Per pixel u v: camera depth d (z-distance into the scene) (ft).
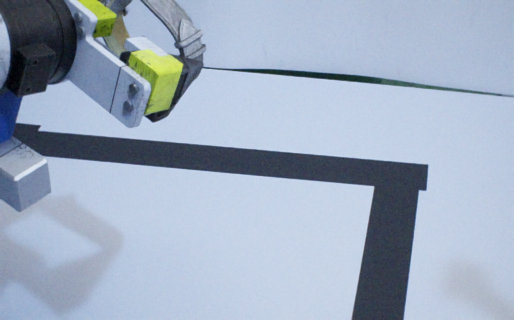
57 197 3.182
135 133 3.440
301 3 3.573
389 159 3.307
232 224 3.072
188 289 2.859
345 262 2.934
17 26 1.885
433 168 3.267
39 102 3.597
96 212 3.124
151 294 2.845
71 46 1.989
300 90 3.625
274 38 3.666
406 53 3.600
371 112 3.514
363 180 3.224
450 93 3.599
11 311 2.795
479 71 3.565
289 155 3.331
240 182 3.227
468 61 3.555
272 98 3.589
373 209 3.113
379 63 3.652
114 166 3.301
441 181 3.214
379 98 3.580
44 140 3.417
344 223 3.067
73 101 3.597
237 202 3.151
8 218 3.106
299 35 3.645
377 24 3.568
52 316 2.780
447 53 3.557
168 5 2.230
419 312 2.772
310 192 3.183
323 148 3.358
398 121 3.470
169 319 2.769
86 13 1.971
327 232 3.037
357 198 3.157
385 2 3.514
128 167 3.296
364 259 2.941
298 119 3.488
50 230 3.061
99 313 2.789
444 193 3.168
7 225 3.080
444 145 3.361
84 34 1.978
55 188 3.217
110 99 1.969
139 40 2.030
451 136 3.400
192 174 3.263
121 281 2.887
